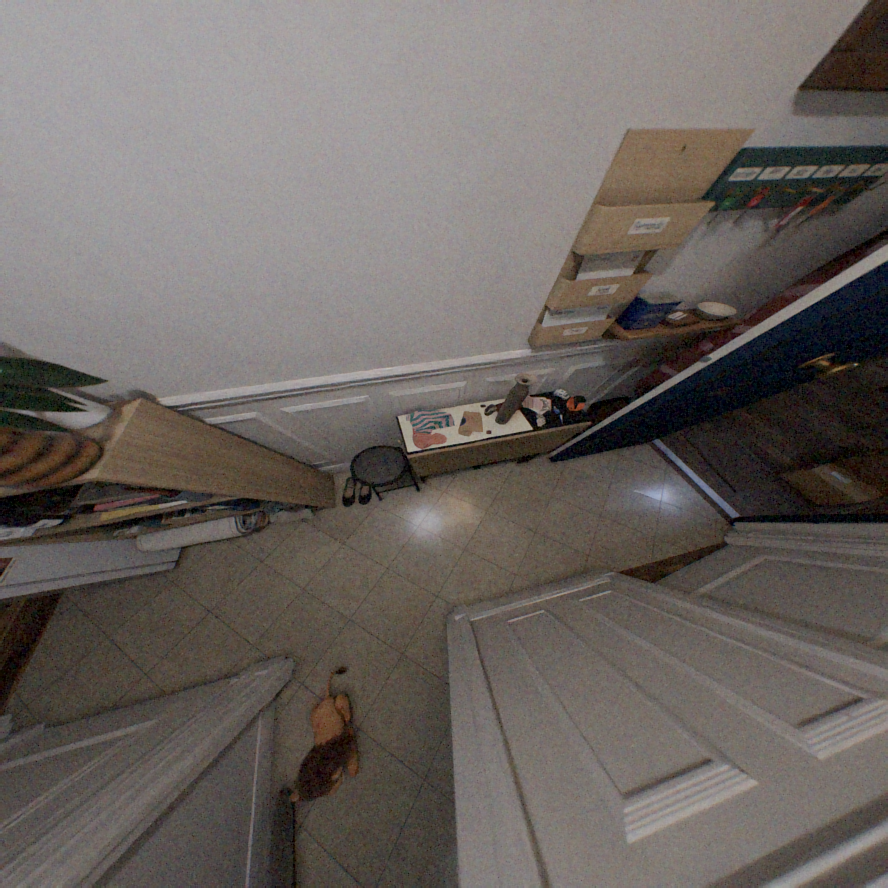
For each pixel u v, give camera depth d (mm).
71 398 430
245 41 217
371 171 311
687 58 279
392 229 375
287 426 879
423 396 876
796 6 261
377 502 1426
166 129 250
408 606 1126
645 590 888
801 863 248
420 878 726
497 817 334
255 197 311
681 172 381
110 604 1125
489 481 1510
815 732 351
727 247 544
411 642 1050
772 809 292
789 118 351
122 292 378
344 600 1139
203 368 551
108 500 672
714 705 430
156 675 984
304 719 915
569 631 743
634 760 371
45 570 818
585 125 313
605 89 288
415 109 272
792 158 390
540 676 583
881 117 373
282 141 273
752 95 320
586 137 324
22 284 343
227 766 728
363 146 290
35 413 434
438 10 222
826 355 668
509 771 383
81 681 973
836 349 649
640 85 291
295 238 360
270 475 914
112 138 249
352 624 1086
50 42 200
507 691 571
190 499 704
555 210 399
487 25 234
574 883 270
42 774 653
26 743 824
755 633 577
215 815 664
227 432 823
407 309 518
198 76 227
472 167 328
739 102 323
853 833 259
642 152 347
